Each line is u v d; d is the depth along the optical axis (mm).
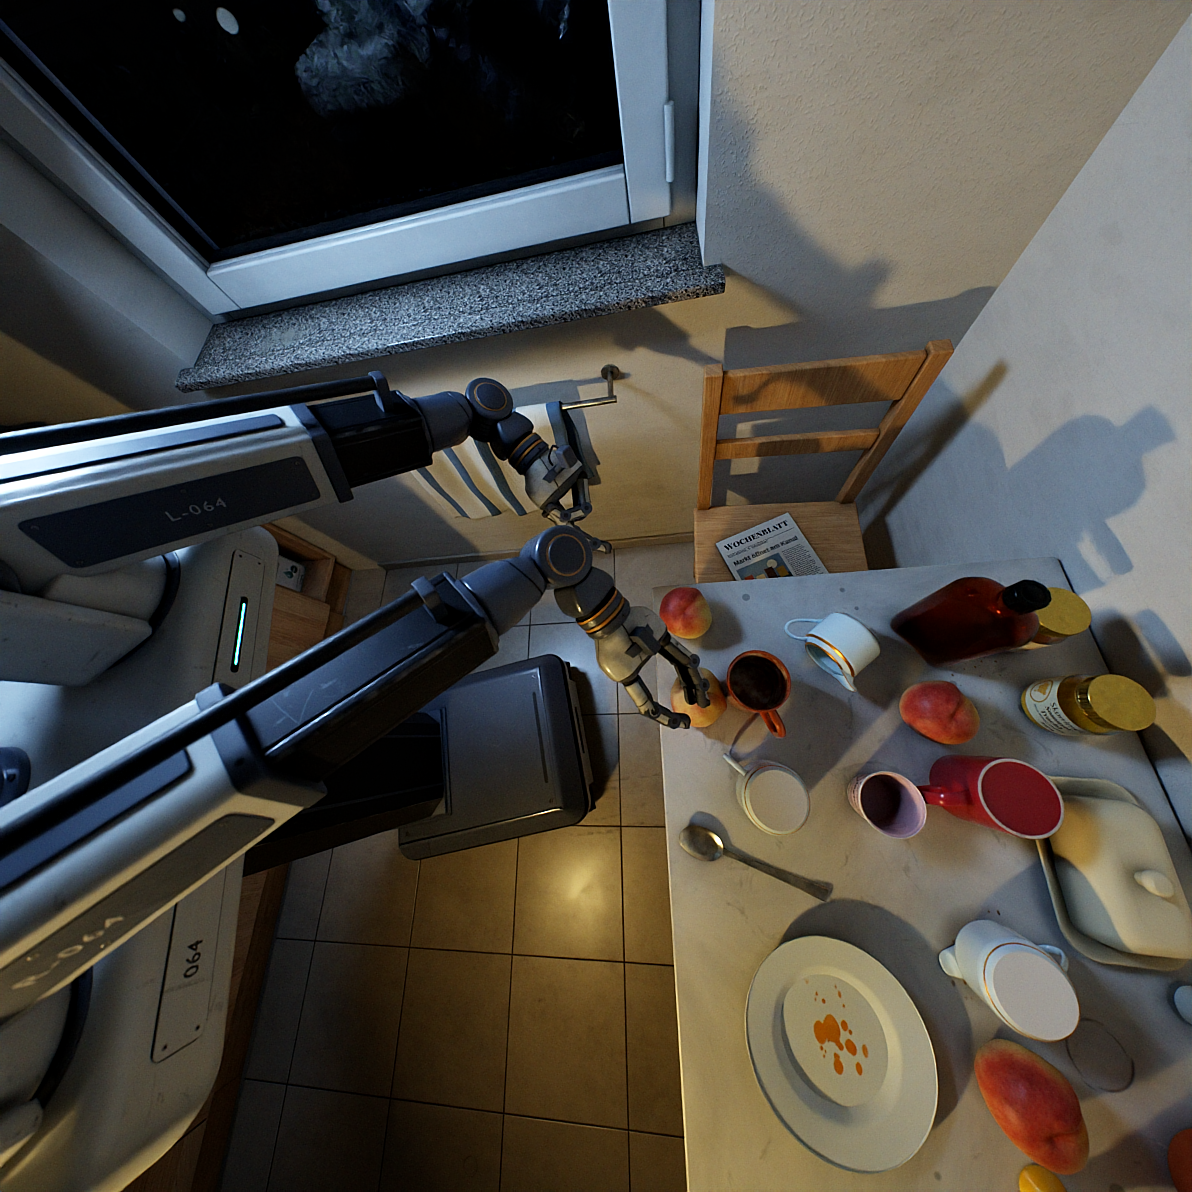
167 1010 308
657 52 502
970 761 486
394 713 335
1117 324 512
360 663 312
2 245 599
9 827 209
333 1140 1096
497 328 688
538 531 1461
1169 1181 395
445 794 1096
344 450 438
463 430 525
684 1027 496
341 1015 1194
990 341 707
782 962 489
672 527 1452
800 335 758
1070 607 495
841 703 591
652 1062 1040
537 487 559
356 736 317
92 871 224
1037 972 409
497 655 1507
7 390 842
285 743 276
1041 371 618
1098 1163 406
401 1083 1114
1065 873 471
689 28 499
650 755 1295
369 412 457
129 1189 889
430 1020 1152
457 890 1256
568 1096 1045
